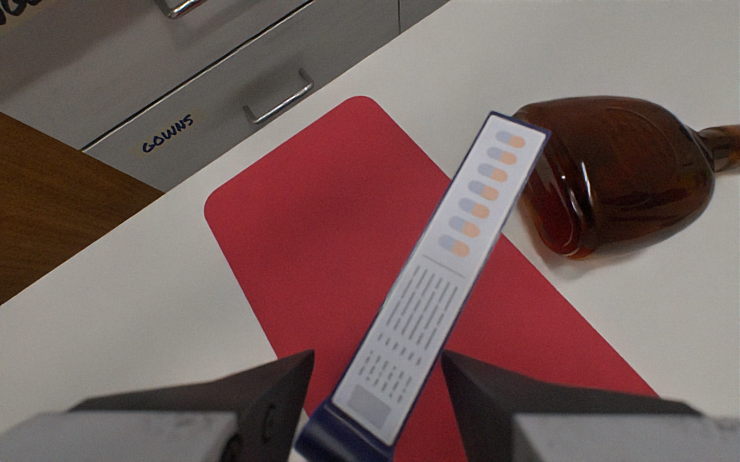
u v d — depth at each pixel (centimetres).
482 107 27.7
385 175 26.5
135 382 24.1
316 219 26.1
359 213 25.7
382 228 24.9
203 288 25.9
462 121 27.5
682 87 25.4
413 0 42.7
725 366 19.0
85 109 29.0
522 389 6.3
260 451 6.1
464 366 8.3
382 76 30.6
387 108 29.2
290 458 20.8
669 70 26.1
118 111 30.9
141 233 28.7
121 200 73.3
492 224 10.2
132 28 26.4
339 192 26.6
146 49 28.2
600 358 19.8
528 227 23.5
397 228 24.7
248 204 27.6
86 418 5.1
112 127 31.7
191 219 28.4
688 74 25.7
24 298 28.2
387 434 8.6
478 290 22.3
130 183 71.2
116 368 24.7
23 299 28.2
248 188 28.1
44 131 28.4
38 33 23.3
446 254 10.1
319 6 35.1
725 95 24.7
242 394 6.2
